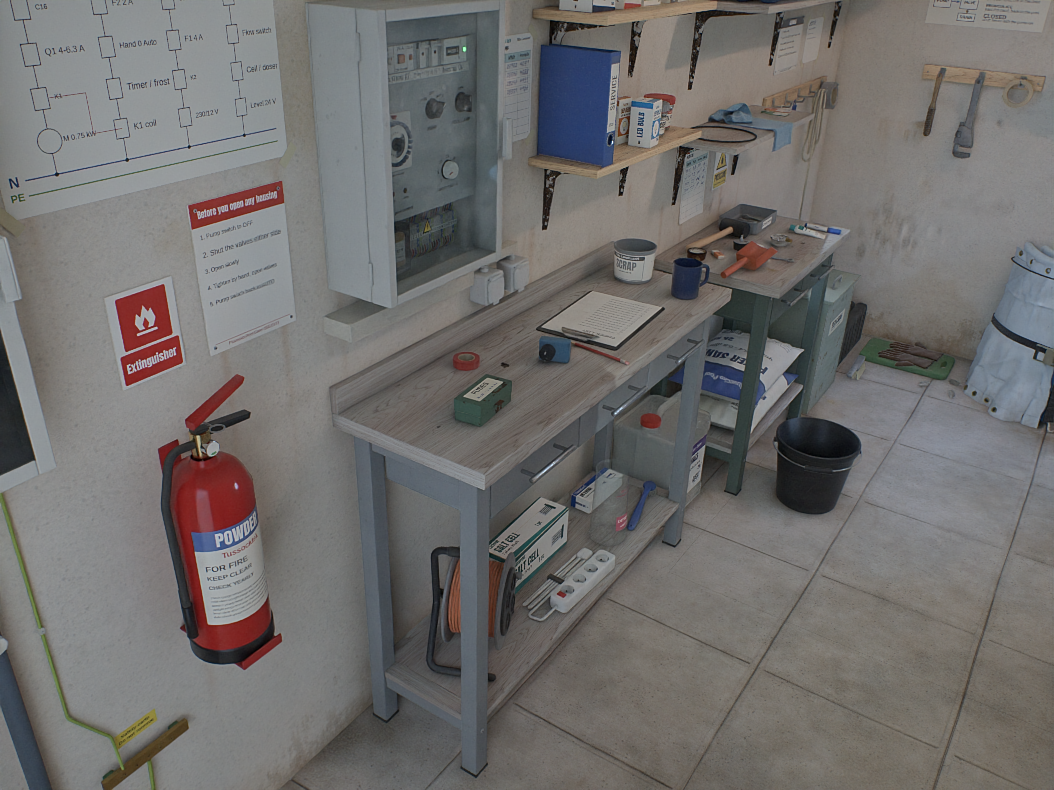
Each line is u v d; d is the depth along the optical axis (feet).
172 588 5.416
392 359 6.470
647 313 7.827
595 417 6.997
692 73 9.380
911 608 8.976
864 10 13.137
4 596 4.494
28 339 4.215
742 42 10.308
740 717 7.681
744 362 10.833
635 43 8.159
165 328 4.824
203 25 4.499
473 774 7.063
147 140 4.422
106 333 4.549
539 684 7.941
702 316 7.983
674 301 8.129
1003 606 9.040
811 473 10.007
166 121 4.478
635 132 7.703
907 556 9.709
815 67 12.769
